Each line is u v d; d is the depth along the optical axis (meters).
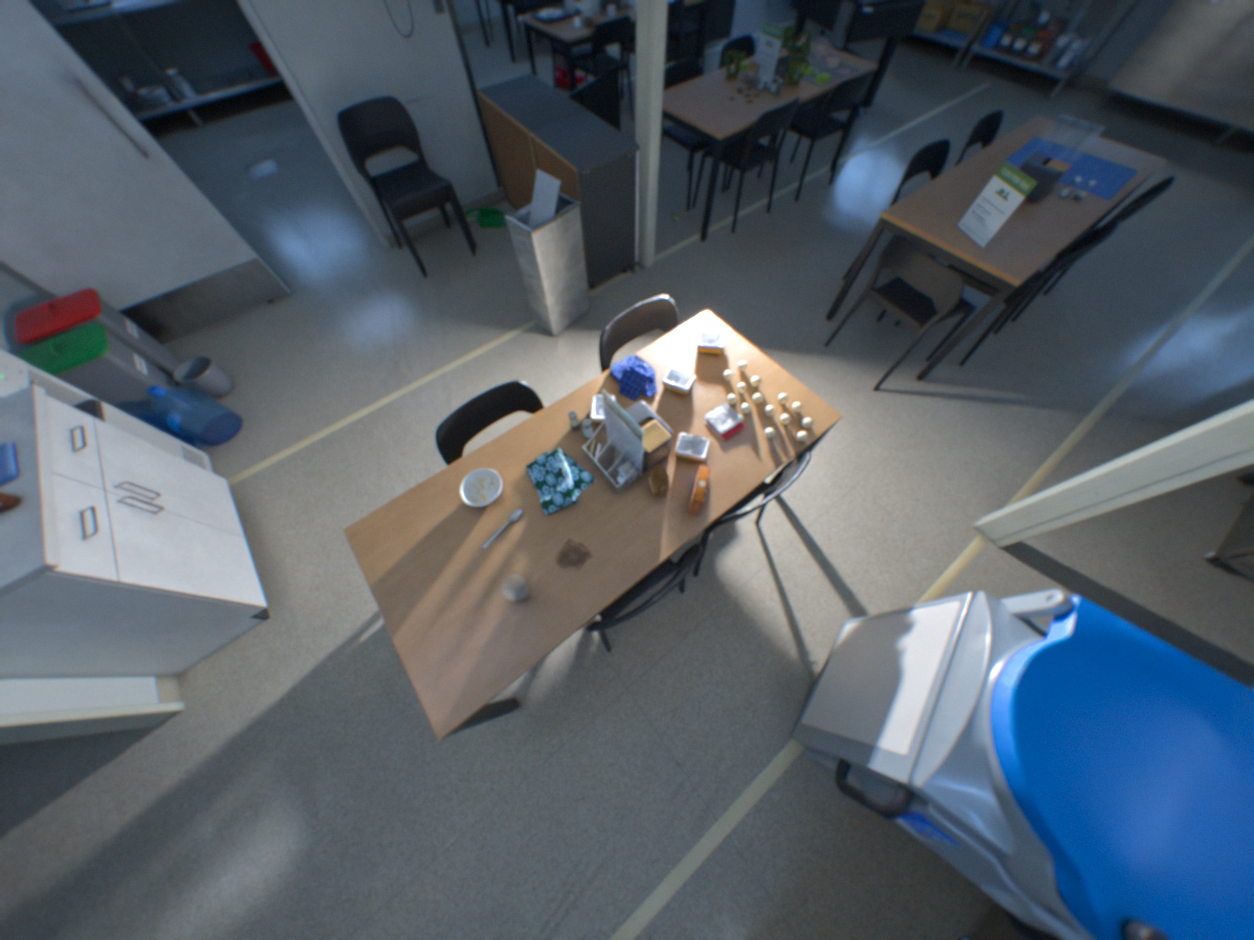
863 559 2.002
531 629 1.189
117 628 1.443
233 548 1.897
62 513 1.294
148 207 2.326
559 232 2.238
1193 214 3.296
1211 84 3.586
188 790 1.616
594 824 1.540
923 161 2.443
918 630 1.217
